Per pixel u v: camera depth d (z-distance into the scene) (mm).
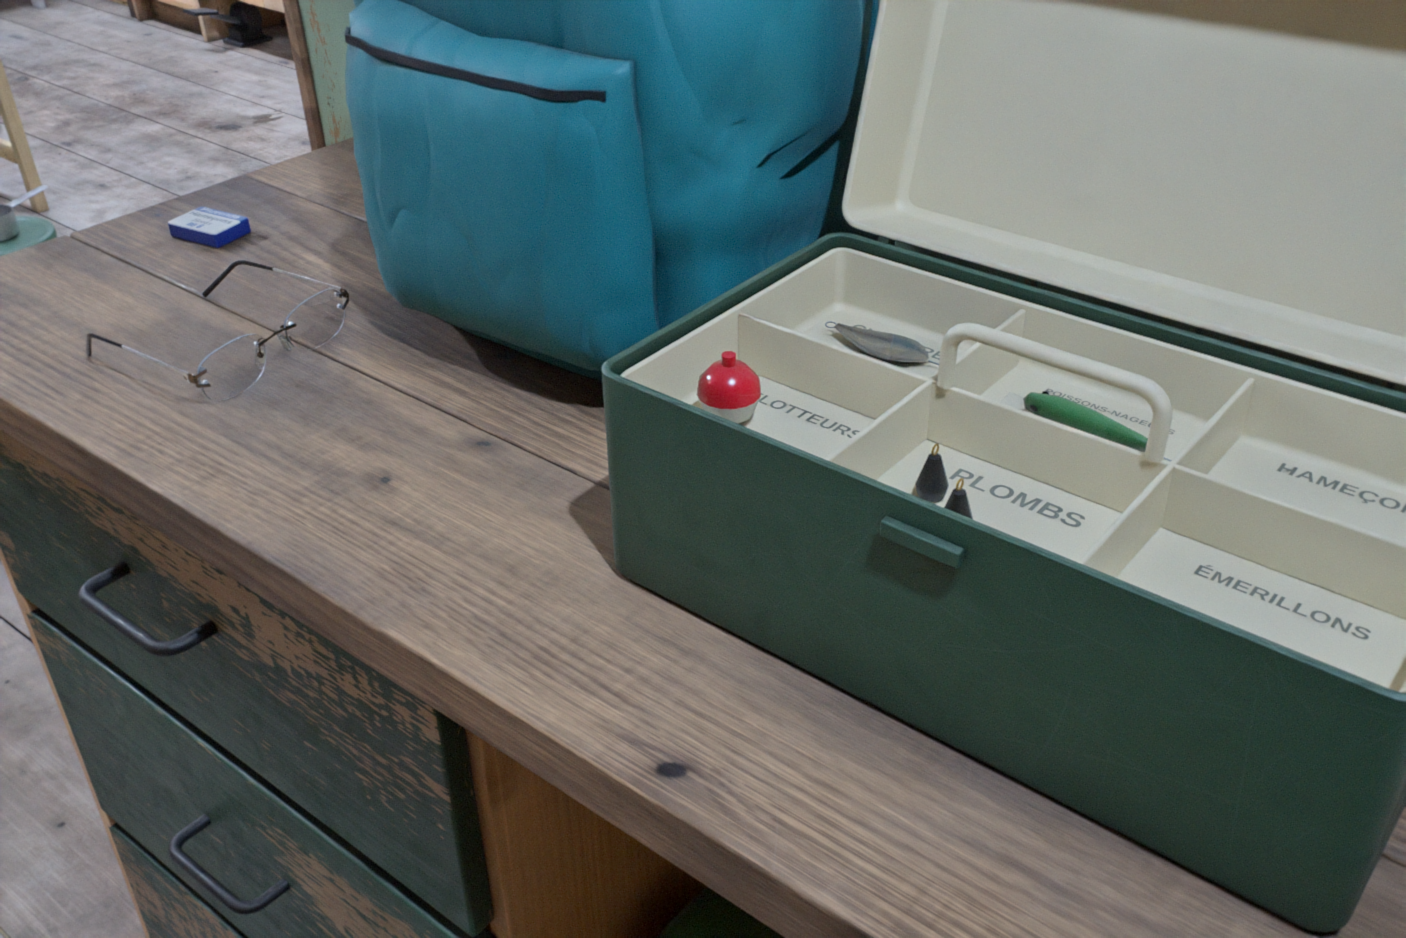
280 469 761
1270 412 615
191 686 927
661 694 603
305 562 688
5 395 835
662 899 970
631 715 592
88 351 868
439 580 674
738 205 728
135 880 1269
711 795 552
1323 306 648
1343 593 531
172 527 753
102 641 1008
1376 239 628
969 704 551
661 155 704
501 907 809
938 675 555
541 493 738
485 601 660
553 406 816
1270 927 497
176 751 1014
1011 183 731
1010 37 715
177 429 799
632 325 756
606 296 739
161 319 919
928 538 519
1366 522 573
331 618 673
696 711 593
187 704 950
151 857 1208
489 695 605
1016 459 603
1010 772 553
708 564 620
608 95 684
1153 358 641
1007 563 503
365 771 798
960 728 561
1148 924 498
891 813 543
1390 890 510
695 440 587
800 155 747
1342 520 574
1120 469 570
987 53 725
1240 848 493
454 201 755
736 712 592
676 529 624
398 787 777
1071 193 712
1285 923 498
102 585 888
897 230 726
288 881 982
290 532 710
